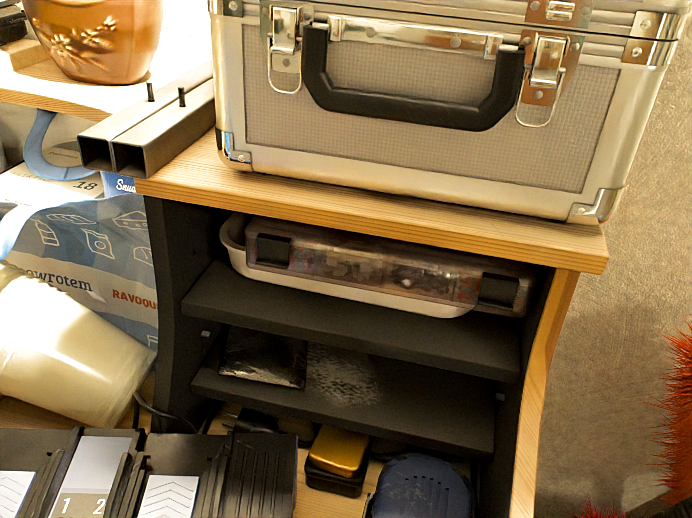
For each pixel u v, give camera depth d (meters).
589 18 0.349
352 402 0.607
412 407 0.607
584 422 0.863
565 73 0.367
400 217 0.439
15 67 0.672
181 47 0.698
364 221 0.442
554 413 0.867
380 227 0.442
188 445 0.553
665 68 0.362
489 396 0.627
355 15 0.380
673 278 0.709
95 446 0.540
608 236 0.700
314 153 0.441
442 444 0.575
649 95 0.369
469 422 0.595
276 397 0.606
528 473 0.458
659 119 0.617
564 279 0.440
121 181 0.642
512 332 0.548
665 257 0.697
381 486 0.515
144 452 0.529
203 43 0.689
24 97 0.624
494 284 0.476
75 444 0.536
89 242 0.673
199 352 0.631
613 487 0.920
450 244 0.435
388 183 0.439
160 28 0.635
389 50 0.388
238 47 0.408
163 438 0.558
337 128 0.426
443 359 0.516
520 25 0.362
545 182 0.412
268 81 0.412
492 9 0.359
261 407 0.608
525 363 0.494
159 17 0.622
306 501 0.607
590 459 0.899
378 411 0.599
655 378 0.792
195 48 0.695
